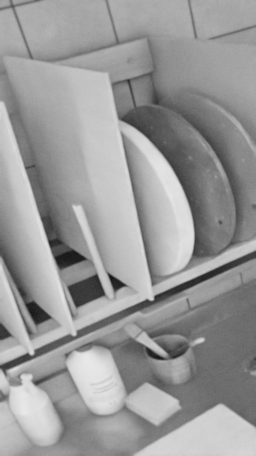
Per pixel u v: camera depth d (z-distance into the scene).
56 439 1.191
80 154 0.842
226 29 1.120
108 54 1.003
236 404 1.207
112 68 1.018
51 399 1.290
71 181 0.917
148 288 0.863
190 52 0.951
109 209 0.847
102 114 0.731
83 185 0.885
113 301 0.892
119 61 1.018
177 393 1.263
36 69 0.831
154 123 0.883
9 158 0.696
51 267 0.763
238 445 1.110
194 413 1.204
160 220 0.824
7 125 0.651
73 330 0.827
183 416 1.202
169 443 1.141
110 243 0.903
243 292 1.451
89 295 0.994
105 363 1.169
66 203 0.980
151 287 0.911
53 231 1.102
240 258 1.018
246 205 0.893
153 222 0.846
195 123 0.907
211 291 1.418
